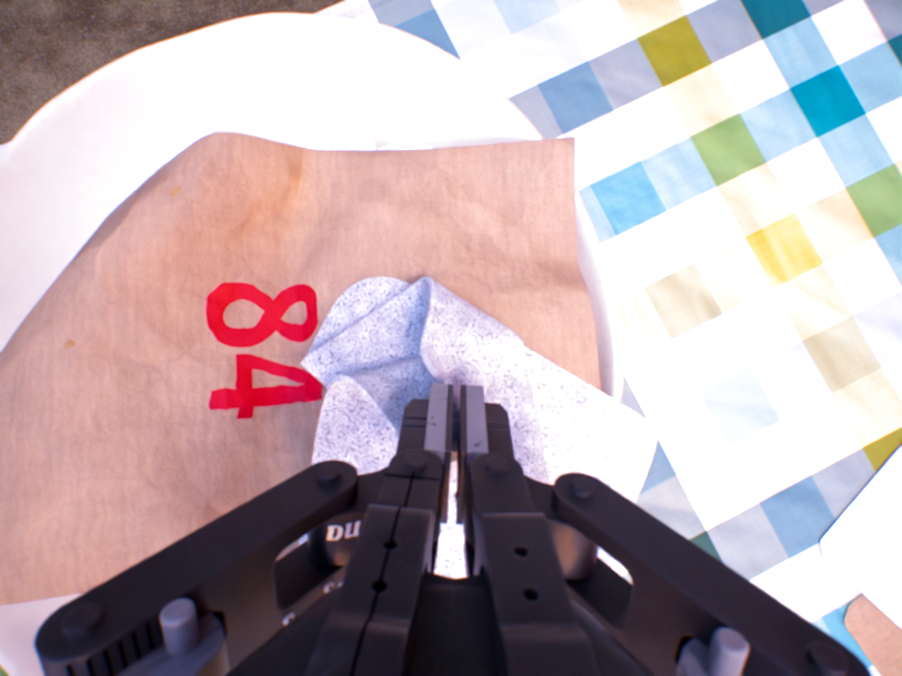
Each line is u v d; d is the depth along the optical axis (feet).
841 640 1.122
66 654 0.267
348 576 0.294
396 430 0.572
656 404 1.151
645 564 0.335
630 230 1.184
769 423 1.157
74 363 0.643
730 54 1.231
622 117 1.207
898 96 1.237
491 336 0.617
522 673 0.240
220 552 0.327
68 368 0.642
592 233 0.778
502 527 0.332
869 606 1.126
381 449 0.643
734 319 1.175
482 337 0.611
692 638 0.339
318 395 0.715
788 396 1.164
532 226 0.763
